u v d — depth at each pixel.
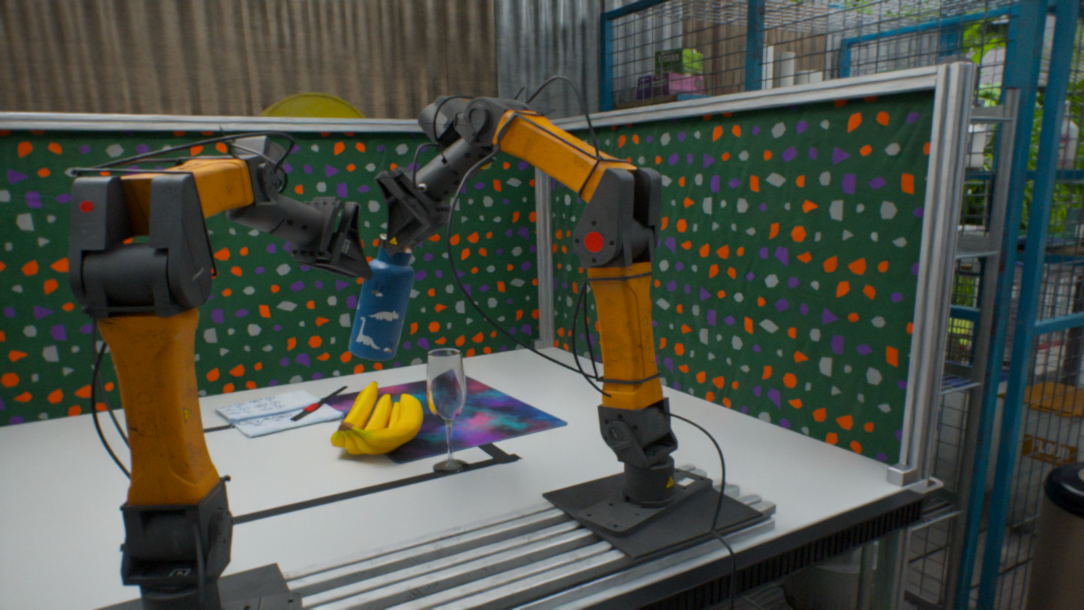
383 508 1.016
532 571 0.778
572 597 0.781
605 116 1.571
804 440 1.238
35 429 1.372
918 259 1.036
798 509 0.984
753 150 1.269
